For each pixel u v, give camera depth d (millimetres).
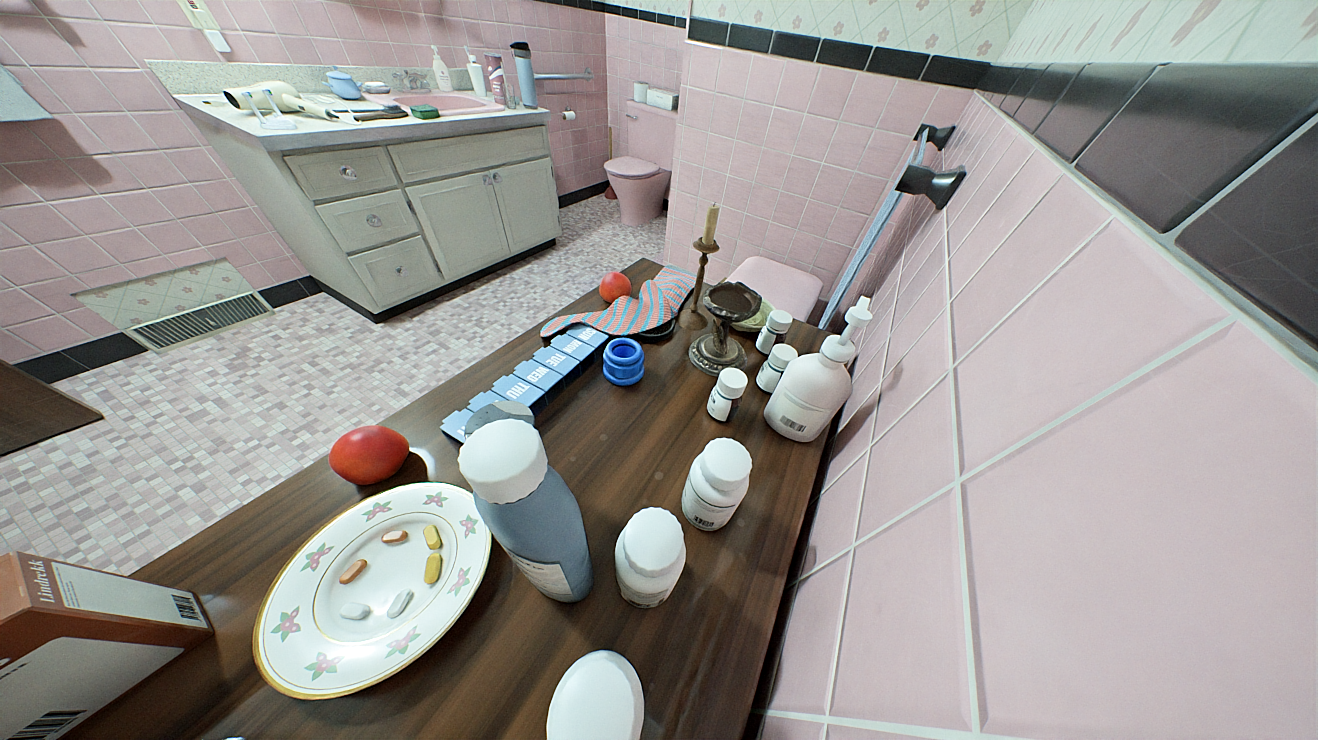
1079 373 143
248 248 1562
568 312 564
